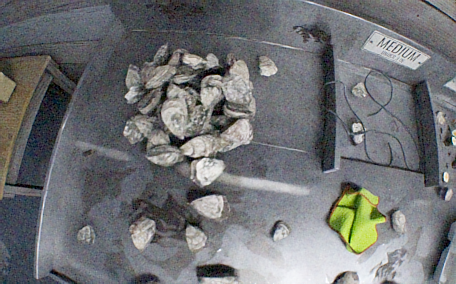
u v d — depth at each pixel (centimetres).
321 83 48.7
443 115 46.6
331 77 45.0
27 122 69.2
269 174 42.6
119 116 46.3
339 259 37.2
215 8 43.7
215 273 36.0
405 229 35.8
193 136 43.0
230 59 43.8
